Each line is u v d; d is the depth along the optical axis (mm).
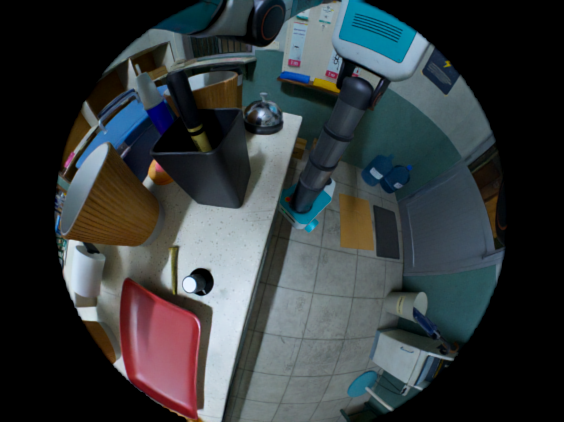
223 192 119
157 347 74
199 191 121
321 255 1054
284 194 983
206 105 111
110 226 61
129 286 89
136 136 114
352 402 426
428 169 944
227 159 91
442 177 761
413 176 1172
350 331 810
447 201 704
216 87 98
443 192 756
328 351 732
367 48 125
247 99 1066
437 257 714
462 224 518
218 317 110
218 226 149
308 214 942
